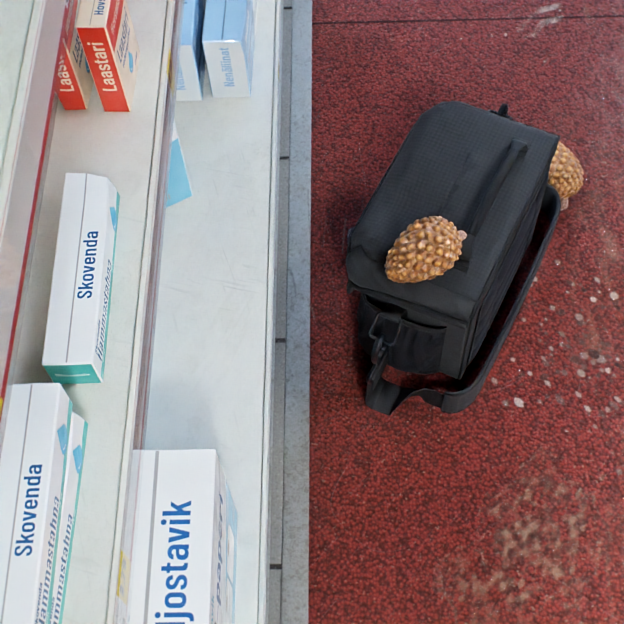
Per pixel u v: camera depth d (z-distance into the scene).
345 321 1.329
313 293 1.351
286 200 1.425
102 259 0.760
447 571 1.166
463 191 1.155
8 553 0.617
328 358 1.304
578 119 1.473
